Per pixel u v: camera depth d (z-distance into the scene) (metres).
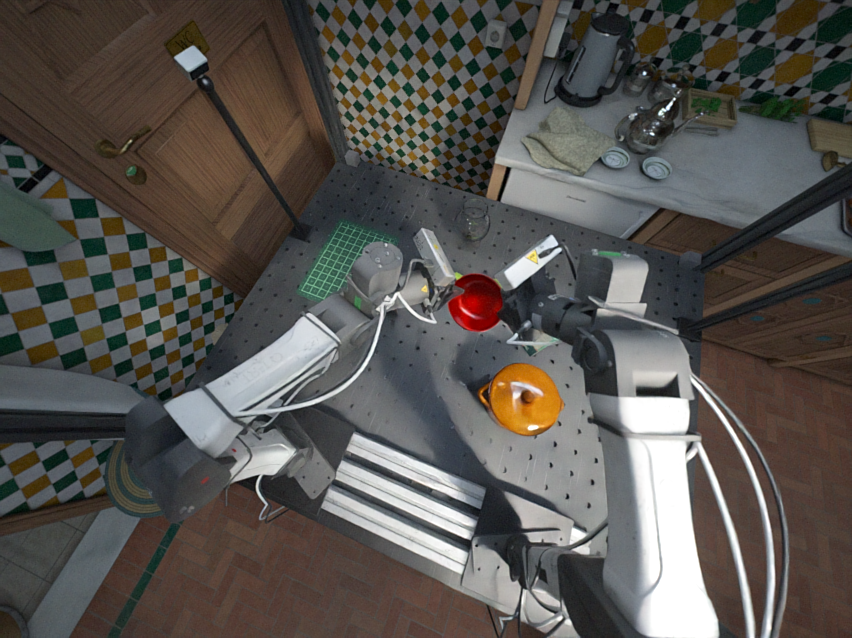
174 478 0.270
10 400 0.712
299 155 1.643
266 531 1.379
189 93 1.018
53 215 0.802
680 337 0.840
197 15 0.967
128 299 1.044
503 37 1.194
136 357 1.136
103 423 0.577
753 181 0.992
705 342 1.719
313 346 0.376
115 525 1.385
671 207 0.973
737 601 1.294
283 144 1.492
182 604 1.283
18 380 0.788
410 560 0.655
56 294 0.859
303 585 1.308
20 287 0.786
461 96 1.495
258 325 0.861
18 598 1.288
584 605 0.283
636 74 1.085
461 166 1.882
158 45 0.897
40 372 0.829
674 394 0.263
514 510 0.648
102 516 1.398
